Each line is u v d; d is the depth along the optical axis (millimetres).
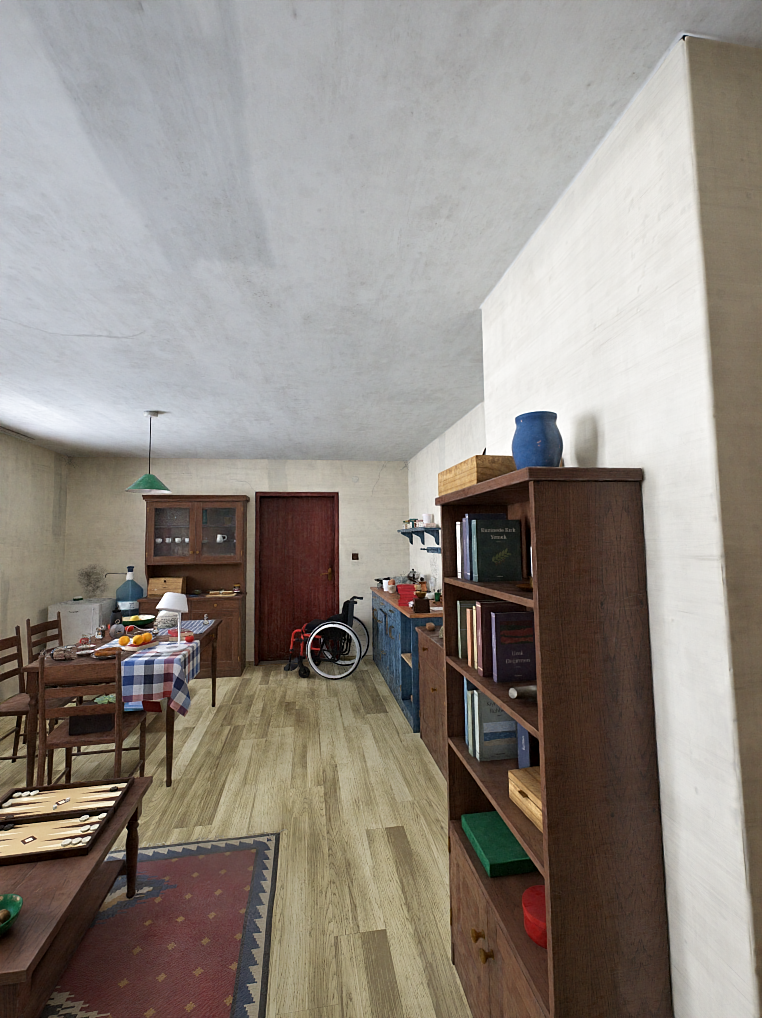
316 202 1352
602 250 1169
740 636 829
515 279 1656
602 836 953
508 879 1300
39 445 4605
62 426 3871
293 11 865
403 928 1692
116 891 1883
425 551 4957
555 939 921
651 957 949
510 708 1112
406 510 5741
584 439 1246
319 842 2181
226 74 979
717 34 914
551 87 1019
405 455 5410
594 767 962
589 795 955
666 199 960
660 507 978
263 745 3230
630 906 950
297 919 1738
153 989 1467
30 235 1482
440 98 1041
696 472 888
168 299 1880
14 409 3367
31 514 4487
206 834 2252
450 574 1646
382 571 5633
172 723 2722
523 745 1295
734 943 813
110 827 1606
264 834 2238
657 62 967
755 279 896
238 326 2124
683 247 918
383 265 1667
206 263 1641
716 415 859
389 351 2426
